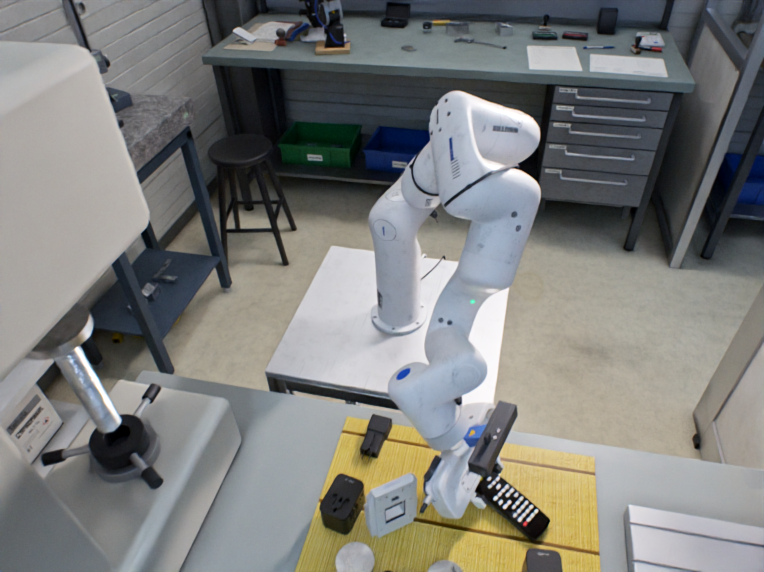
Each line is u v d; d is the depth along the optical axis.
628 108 2.277
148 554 0.764
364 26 2.793
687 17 2.649
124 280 1.842
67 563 0.634
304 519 0.923
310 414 1.083
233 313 2.479
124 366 2.257
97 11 2.197
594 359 2.226
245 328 2.406
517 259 0.800
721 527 0.863
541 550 0.820
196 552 0.885
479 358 0.815
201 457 0.881
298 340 1.220
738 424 1.655
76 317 0.695
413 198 0.998
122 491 0.826
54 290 0.540
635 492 0.943
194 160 2.140
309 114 3.412
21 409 1.710
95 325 2.130
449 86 3.116
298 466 0.998
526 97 3.064
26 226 0.498
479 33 2.668
